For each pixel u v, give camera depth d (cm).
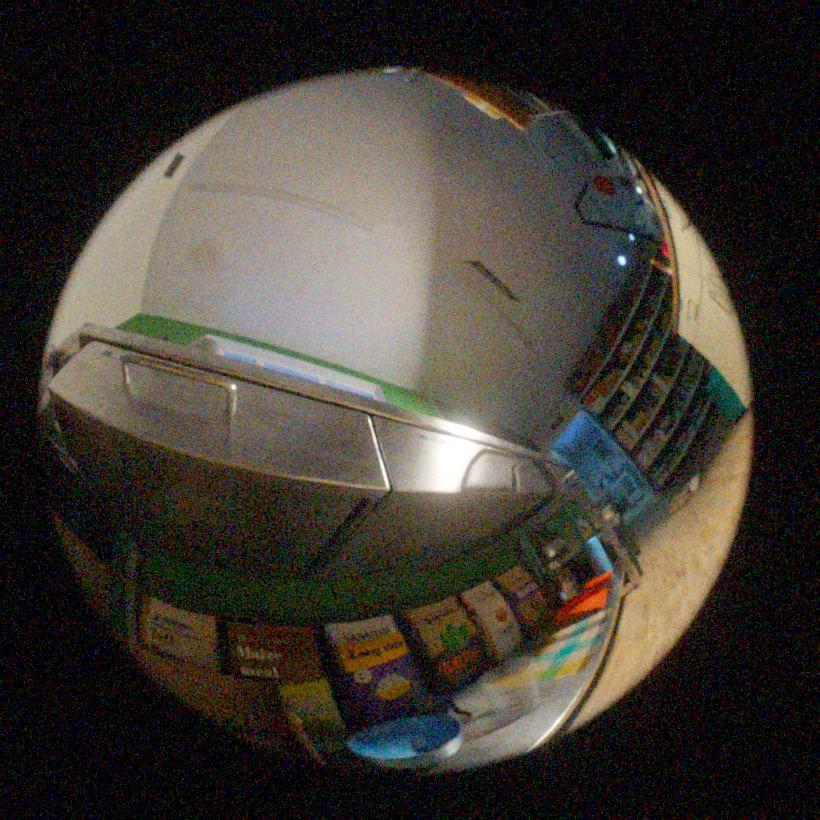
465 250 147.1
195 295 108.4
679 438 104.8
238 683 10.3
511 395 281.3
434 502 30.9
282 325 155.0
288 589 49.8
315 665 24.0
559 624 37.7
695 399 93.2
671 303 99.7
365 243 130.0
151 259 62.2
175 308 105.3
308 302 149.7
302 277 135.1
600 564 55.7
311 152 61.8
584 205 97.6
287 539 28.8
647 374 158.1
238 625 25.8
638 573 44.6
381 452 28.3
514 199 110.9
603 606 29.1
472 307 186.2
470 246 144.9
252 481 17.4
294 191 84.9
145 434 10.9
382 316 174.4
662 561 32.3
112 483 11.7
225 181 52.7
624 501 275.5
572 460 525.1
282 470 18.1
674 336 121.4
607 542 99.7
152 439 11.2
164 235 55.7
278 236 107.0
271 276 126.3
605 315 223.5
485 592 64.4
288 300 143.5
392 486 24.3
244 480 18.4
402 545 41.8
